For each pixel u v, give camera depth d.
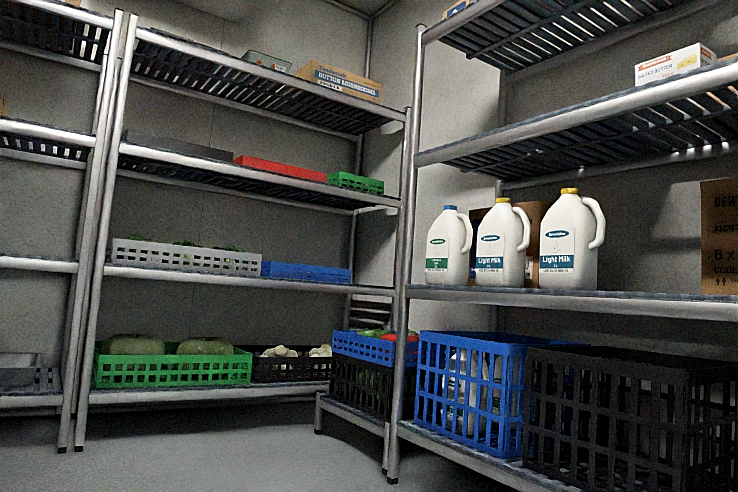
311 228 2.570
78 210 1.971
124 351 1.725
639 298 0.923
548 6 1.392
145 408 2.051
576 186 1.603
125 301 2.055
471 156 1.511
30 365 1.751
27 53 1.849
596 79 1.584
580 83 1.633
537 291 1.119
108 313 2.016
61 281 1.926
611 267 1.470
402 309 1.522
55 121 1.938
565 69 1.690
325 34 2.673
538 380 1.180
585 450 1.277
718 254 1.042
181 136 2.217
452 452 1.277
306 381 2.010
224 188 2.262
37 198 1.892
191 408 2.162
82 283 1.550
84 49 2.007
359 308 2.598
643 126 1.154
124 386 1.635
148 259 1.700
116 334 1.835
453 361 1.419
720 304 0.807
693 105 1.026
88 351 1.550
